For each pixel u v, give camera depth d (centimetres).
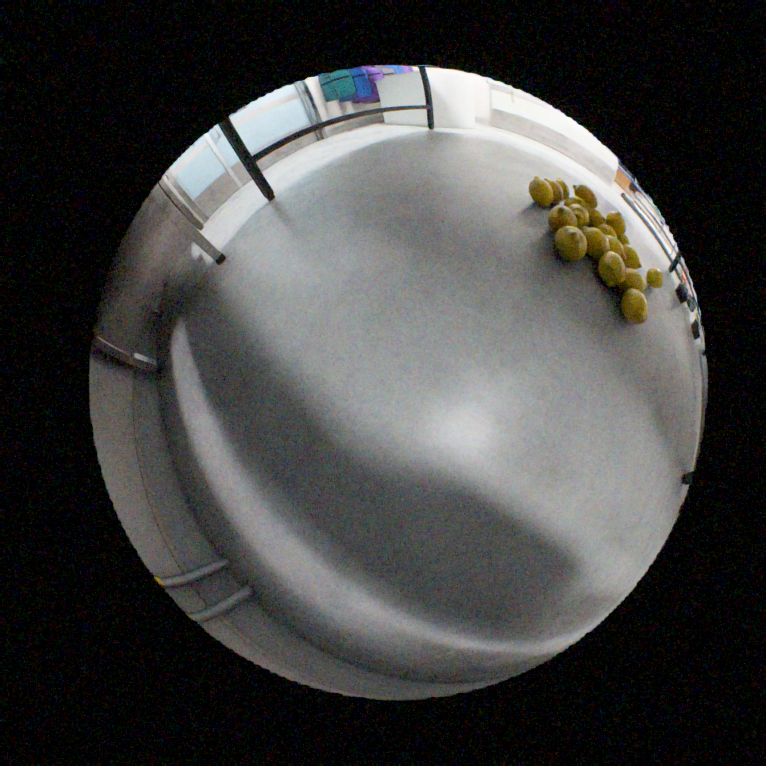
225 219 54.0
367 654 10.6
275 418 21.7
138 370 24.2
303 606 14.6
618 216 12.2
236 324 27.3
